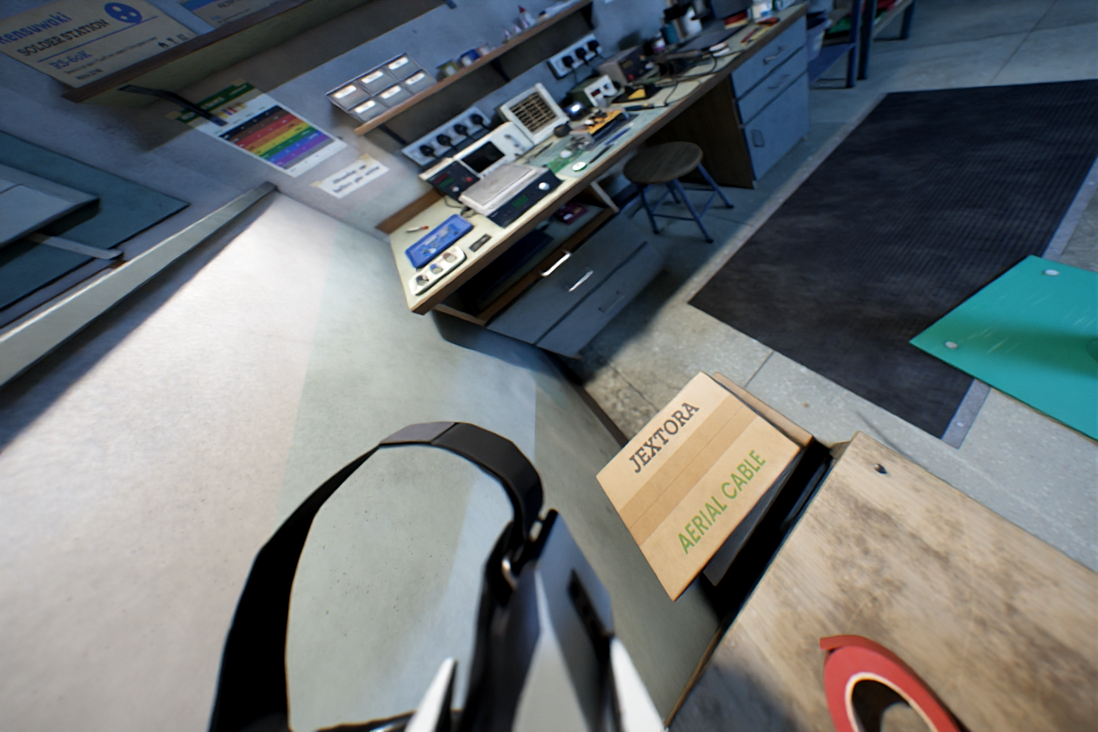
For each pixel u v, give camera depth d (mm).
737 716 173
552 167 900
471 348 758
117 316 305
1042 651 152
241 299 429
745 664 184
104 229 732
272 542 170
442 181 933
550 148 1035
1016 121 1087
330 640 204
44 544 172
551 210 753
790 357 845
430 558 285
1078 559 479
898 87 1499
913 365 726
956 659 160
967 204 947
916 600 176
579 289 935
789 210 1222
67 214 694
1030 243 806
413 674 214
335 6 756
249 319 406
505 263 866
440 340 693
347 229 985
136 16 558
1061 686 145
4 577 157
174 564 193
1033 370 634
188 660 167
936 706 146
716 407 501
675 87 908
